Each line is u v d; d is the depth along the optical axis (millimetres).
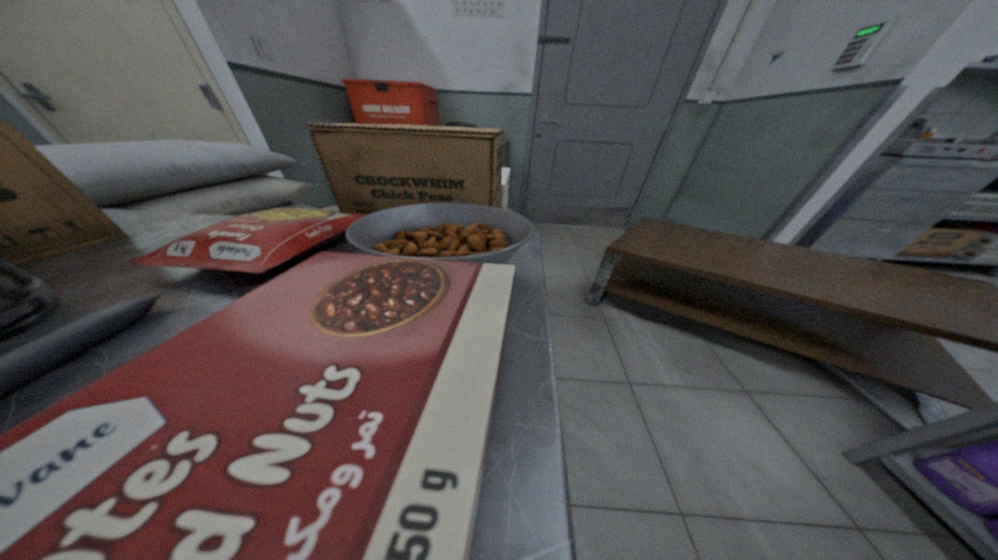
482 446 67
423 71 1790
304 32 1388
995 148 1375
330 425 70
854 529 636
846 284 940
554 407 120
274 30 1229
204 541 50
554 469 98
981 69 1490
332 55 1596
